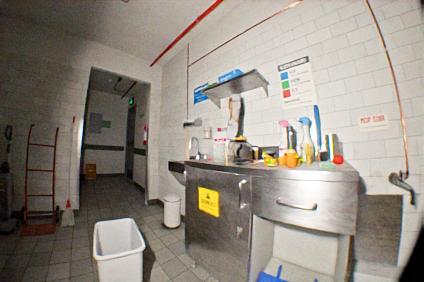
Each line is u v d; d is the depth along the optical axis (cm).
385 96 51.1
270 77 120.0
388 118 49.2
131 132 455.1
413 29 34.7
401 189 38.4
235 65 153.3
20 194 122.1
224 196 88.3
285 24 109.9
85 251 107.9
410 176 35.4
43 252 87.1
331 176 44.3
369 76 59.2
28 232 101.3
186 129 211.7
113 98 472.7
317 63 88.2
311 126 89.4
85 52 202.6
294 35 103.3
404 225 32.8
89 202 221.1
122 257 60.9
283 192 60.5
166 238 152.3
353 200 36.6
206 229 95.8
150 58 273.6
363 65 62.2
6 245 72.5
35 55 151.1
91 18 166.5
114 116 468.6
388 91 49.6
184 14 174.1
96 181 357.7
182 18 180.6
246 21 145.2
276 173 63.9
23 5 117.8
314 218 47.2
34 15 137.1
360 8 61.1
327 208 43.9
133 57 261.3
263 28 128.1
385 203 44.1
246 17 145.4
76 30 182.3
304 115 94.3
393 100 47.1
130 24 186.6
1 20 115.4
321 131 83.3
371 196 51.5
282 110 109.0
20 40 136.0
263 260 80.4
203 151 178.8
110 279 55.1
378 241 42.1
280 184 62.4
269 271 78.8
